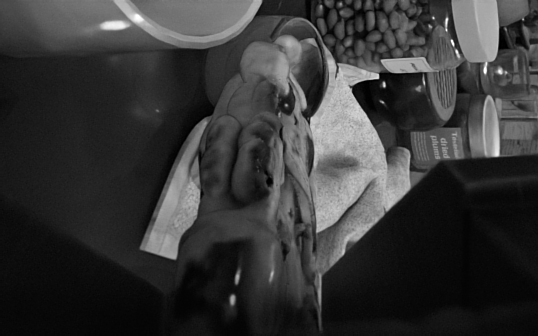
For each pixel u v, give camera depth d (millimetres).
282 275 98
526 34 719
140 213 254
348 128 369
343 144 376
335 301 94
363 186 344
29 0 143
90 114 236
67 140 224
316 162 360
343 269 86
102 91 243
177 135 282
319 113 282
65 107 225
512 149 2483
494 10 405
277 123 123
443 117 478
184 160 263
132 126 256
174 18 194
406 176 455
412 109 458
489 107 556
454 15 345
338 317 91
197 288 87
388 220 58
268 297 89
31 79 213
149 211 259
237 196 103
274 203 107
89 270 55
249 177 103
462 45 352
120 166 247
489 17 382
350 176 336
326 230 346
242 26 170
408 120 468
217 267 90
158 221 244
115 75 250
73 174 225
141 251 252
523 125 4928
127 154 251
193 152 269
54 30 150
